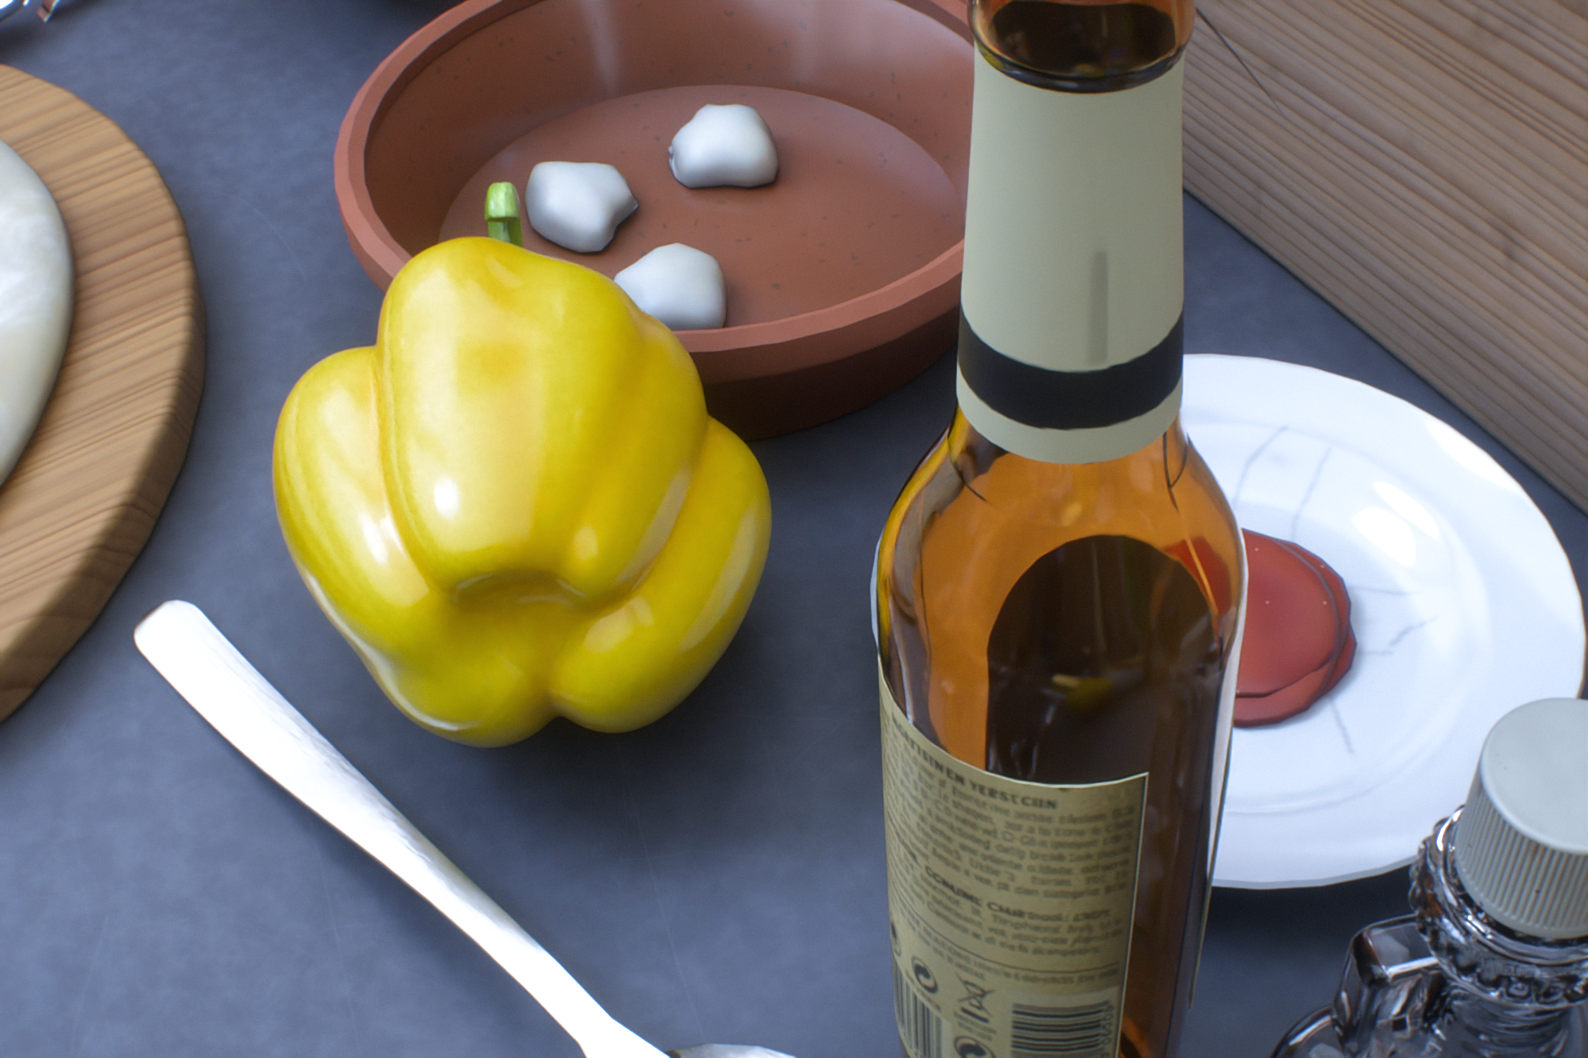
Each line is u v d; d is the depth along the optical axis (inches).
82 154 22.79
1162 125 9.63
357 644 16.22
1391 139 19.47
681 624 16.05
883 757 12.87
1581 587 18.70
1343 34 19.42
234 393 21.07
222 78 24.94
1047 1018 13.21
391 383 16.49
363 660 16.57
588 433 15.94
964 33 22.19
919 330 19.66
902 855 13.01
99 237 21.74
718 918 16.71
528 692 16.11
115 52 25.50
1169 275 10.22
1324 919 16.46
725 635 16.61
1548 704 11.54
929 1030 13.96
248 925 16.77
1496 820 11.15
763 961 16.43
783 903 16.79
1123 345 10.27
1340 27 19.42
